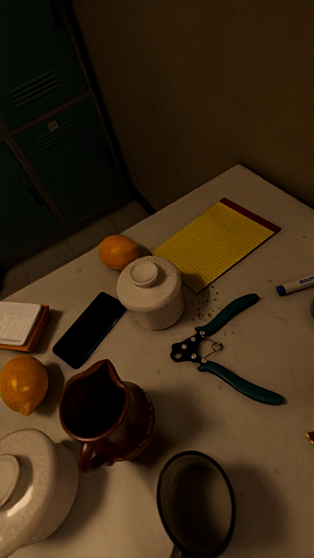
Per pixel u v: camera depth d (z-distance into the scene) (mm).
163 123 1056
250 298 533
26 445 410
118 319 595
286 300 529
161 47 845
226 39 631
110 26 1072
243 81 636
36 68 1353
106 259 623
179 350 514
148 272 503
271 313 522
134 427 393
